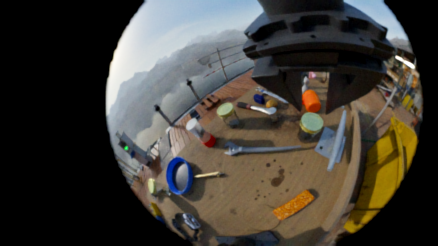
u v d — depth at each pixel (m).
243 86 2.339
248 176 0.222
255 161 0.262
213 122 0.416
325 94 0.478
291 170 0.223
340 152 0.214
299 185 0.180
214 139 0.329
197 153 0.283
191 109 1.884
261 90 0.543
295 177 0.203
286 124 0.364
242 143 0.319
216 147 0.309
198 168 0.232
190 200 0.114
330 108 0.071
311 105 0.348
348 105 0.379
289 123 0.365
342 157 0.205
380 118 0.835
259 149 0.268
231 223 0.082
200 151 0.292
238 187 0.192
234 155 0.283
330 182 0.156
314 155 0.245
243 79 2.699
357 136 0.203
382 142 0.318
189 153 0.279
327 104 0.084
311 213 0.094
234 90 2.244
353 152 0.184
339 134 0.211
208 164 0.250
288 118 0.386
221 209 0.121
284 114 0.406
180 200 0.093
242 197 0.166
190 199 0.118
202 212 0.090
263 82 0.060
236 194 0.173
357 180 0.398
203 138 0.272
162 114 1.183
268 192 0.178
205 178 0.205
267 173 0.227
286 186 0.186
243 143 0.319
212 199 0.146
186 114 1.756
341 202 0.074
